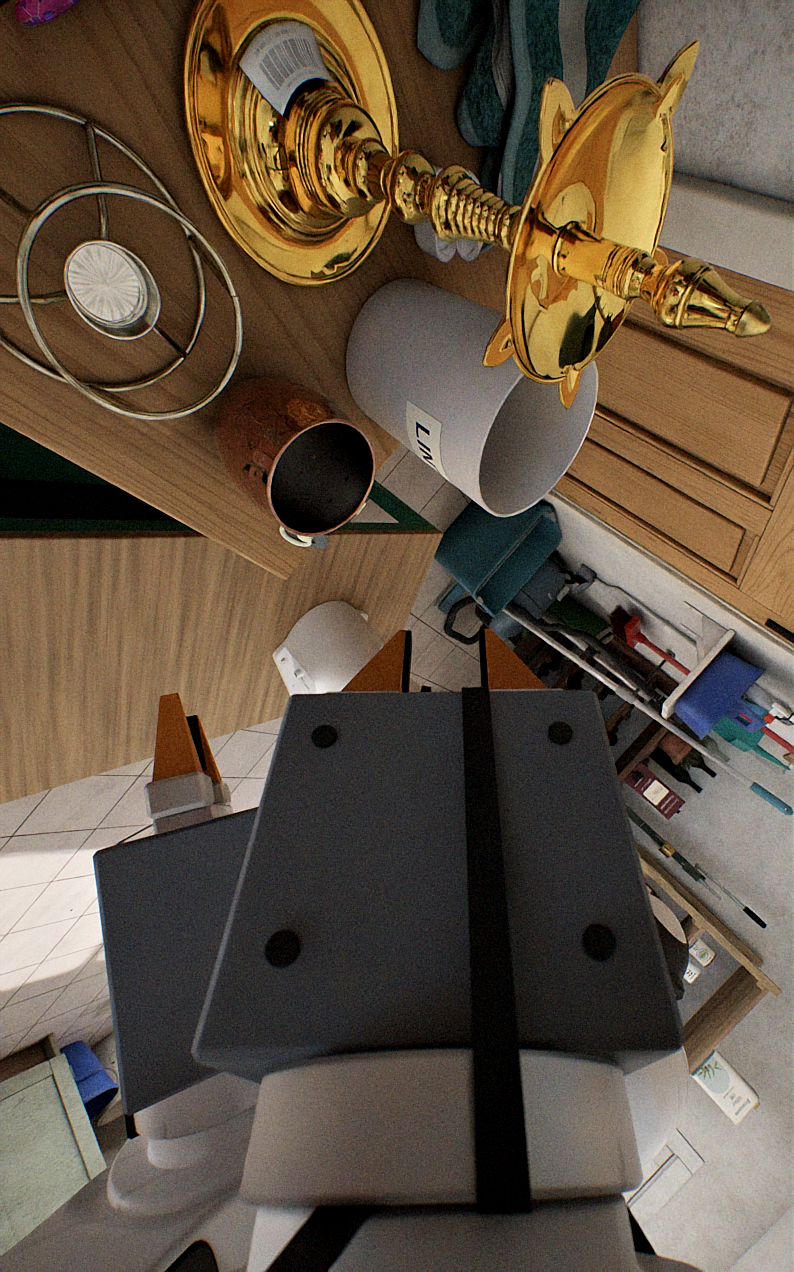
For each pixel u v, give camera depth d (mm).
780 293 505
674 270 187
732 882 2544
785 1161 2256
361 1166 70
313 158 270
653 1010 87
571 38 326
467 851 101
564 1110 77
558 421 425
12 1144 1670
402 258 388
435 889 101
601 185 211
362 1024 85
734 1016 2121
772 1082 2325
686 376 700
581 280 217
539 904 99
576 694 136
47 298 253
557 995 88
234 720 888
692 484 911
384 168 260
